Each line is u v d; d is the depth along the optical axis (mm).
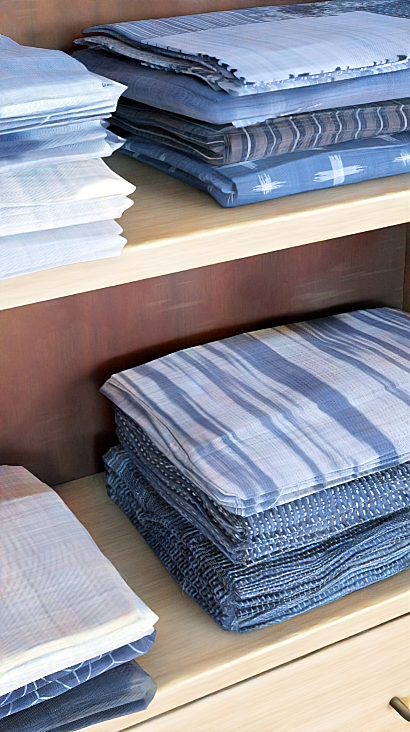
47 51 523
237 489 665
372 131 614
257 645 687
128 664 648
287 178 587
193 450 707
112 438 881
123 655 636
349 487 710
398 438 721
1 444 833
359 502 705
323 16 678
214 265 866
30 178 498
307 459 697
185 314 870
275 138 574
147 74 604
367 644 731
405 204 599
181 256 541
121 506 829
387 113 615
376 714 766
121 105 660
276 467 686
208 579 702
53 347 822
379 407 749
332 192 601
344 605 721
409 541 755
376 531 732
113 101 479
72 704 616
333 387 768
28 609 623
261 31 629
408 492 734
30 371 820
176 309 864
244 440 714
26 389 825
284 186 587
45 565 660
